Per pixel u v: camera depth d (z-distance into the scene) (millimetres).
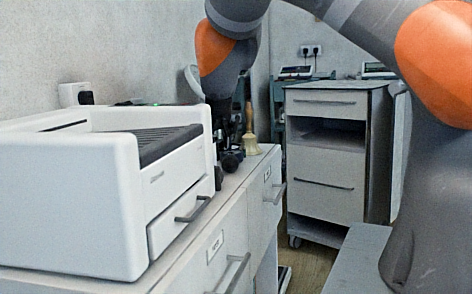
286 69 3024
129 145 501
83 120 822
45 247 557
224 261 760
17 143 531
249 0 779
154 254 566
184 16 1687
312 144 1900
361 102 1697
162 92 1510
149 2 1403
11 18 850
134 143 513
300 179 1957
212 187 823
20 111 876
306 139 1991
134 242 519
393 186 1722
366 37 613
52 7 961
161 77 1499
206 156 793
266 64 3246
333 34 3138
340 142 1886
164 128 776
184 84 1702
